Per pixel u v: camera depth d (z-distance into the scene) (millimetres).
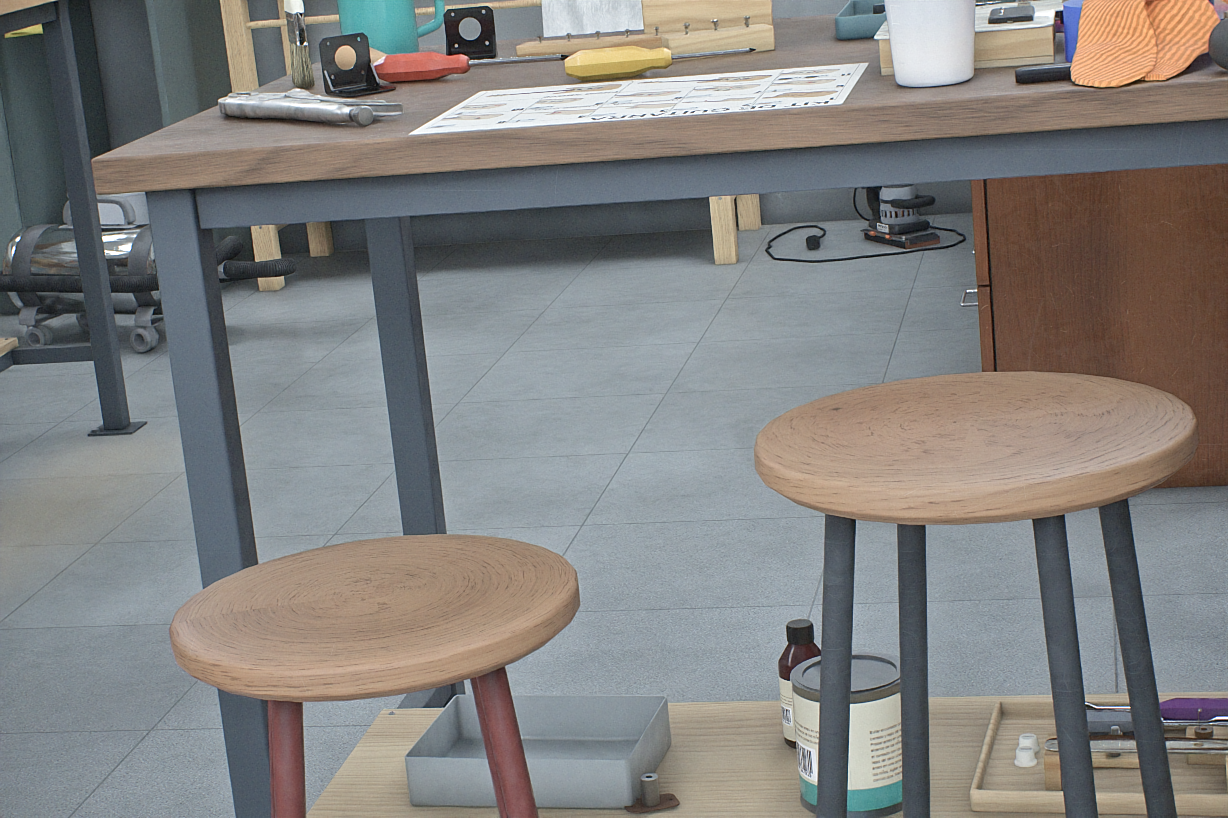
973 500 1543
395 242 2616
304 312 5613
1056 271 3640
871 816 2199
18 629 3568
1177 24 1904
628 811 2257
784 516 3740
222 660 1695
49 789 2959
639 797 2292
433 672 1666
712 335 4983
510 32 6106
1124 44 1883
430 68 2293
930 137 1865
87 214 4565
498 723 1746
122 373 4674
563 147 1919
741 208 6059
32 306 5475
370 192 1998
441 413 4571
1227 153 1865
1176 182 3574
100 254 4598
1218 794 2133
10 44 5809
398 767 2423
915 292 5191
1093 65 1867
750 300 5273
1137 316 3635
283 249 6365
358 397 4758
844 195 6058
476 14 2439
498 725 1746
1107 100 1833
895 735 2193
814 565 3499
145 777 2966
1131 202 3593
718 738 2416
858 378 4523
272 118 2142
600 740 2429
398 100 2182
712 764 2354
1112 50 1877
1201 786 2186
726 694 3045
